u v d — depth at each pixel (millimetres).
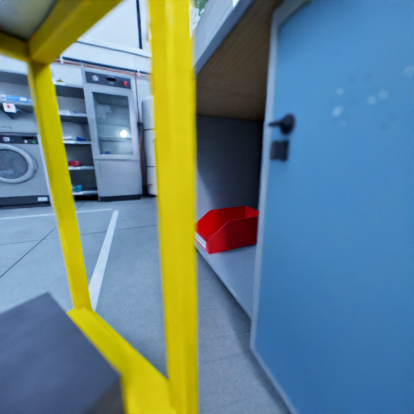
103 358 239
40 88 337
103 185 2516
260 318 416
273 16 307
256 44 394
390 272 192
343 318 242
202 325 649
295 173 293
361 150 207
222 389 467
